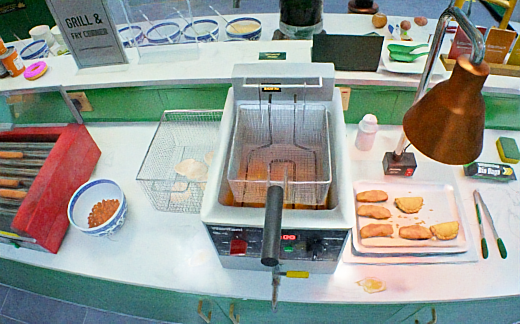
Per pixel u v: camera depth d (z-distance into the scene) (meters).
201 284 0.761
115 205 0.895
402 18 1.537
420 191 0.850
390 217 0.809
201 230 0.859
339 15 1.585
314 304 0.785
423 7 3.340
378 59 0.886
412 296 0.685
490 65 0.867
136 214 0.909
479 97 0.473
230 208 0.588
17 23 3.186
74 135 0.914
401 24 1.434
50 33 1.664
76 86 1.041
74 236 0.874
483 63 0.448
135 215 0.907
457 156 0.514
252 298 0.744
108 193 0.919
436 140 0.521
